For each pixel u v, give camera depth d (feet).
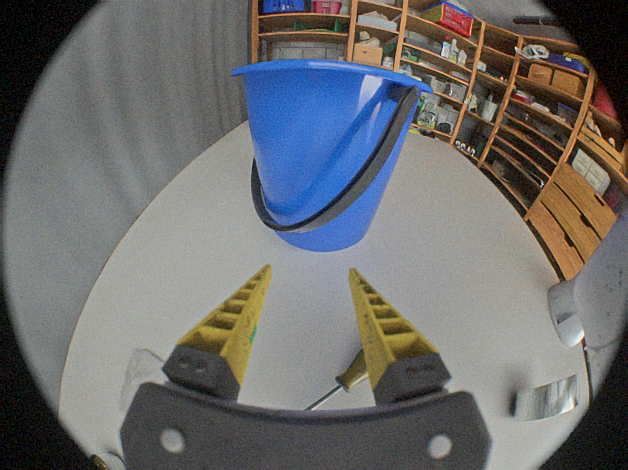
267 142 0.632
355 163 0.627
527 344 0.582
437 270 0.991
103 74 0.375
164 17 0.521
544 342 0.544
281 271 0.940
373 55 3.741
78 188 0.517
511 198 3.705
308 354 0.674
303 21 3.422
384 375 0.169
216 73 1.704
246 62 2.334
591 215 1.012
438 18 2.339
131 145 0.910
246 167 1.668
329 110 0.476
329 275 0.943
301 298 0.848
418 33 3.626
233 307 0.260
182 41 0.903
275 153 0.647
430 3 2.152
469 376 0.554
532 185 3.604
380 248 1.085
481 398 0.457
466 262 1.040
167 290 0.781
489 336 0.680
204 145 1.964
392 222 1.252
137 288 0.746
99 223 0.739
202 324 0.198
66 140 0.323
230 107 2.364
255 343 0.684
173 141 1.422
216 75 1.722
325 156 0.599
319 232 0.909
